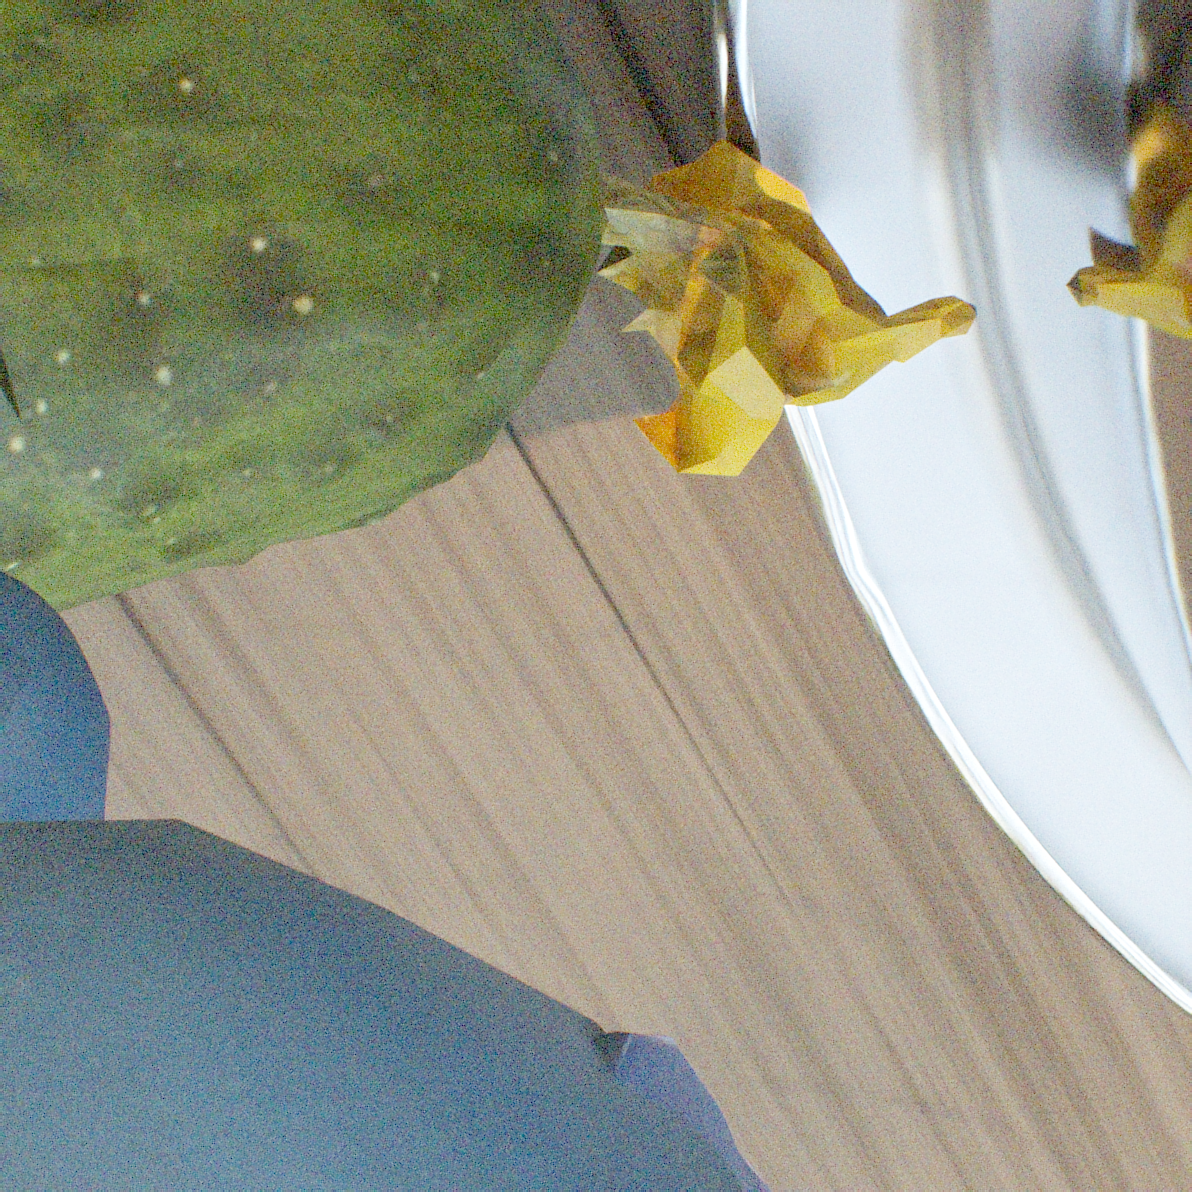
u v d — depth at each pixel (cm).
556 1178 5.3
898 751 27.0
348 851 26.6
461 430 20.2
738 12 22.6
